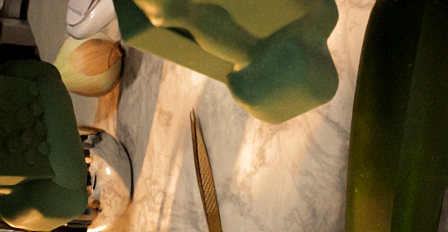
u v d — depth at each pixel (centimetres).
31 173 12.1
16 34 172.6
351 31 35.4
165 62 61.0
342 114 35.9
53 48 130.8
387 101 25.3
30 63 13.5
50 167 12.6
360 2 34.7
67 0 121.0
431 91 24.8
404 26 25.1
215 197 49.6
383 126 25.4
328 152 36.9
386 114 25.3
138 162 66.8
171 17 7.8
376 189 25.9
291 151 40.5
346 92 35.6
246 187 45.6
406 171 25.3
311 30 9.9
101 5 59.9
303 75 9.7
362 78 26.6
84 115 103.2
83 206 13.1
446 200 28.3
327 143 37.0
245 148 45.9
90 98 100.1
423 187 25.6
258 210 43.9
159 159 61.3
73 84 69.7
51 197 12.5
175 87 58.4
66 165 12.8
